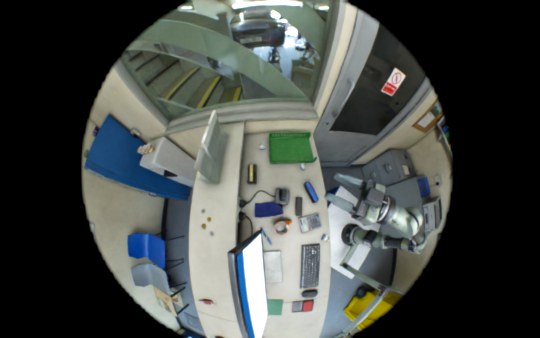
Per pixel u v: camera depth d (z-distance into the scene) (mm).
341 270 505
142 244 810
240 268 221
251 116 676
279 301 417
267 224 632
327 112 665
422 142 640
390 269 810
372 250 1080
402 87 306
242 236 609
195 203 505
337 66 366
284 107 661
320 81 480
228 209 489
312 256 519
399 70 218
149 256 810
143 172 801
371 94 475
